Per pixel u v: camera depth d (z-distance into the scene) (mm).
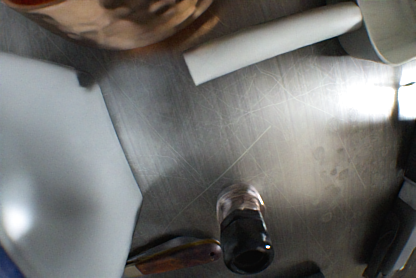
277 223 166
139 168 157
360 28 90
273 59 133
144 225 171
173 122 147
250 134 147
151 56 136
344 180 154
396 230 134
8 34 130
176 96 142
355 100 137
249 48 87
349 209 162
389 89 133
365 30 86
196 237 172
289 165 152
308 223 166
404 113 137
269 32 85
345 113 140
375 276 155
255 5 124
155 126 148
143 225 171
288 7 123
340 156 149
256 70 136
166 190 161
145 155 154
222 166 154
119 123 148
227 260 101
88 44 96
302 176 154
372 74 131
